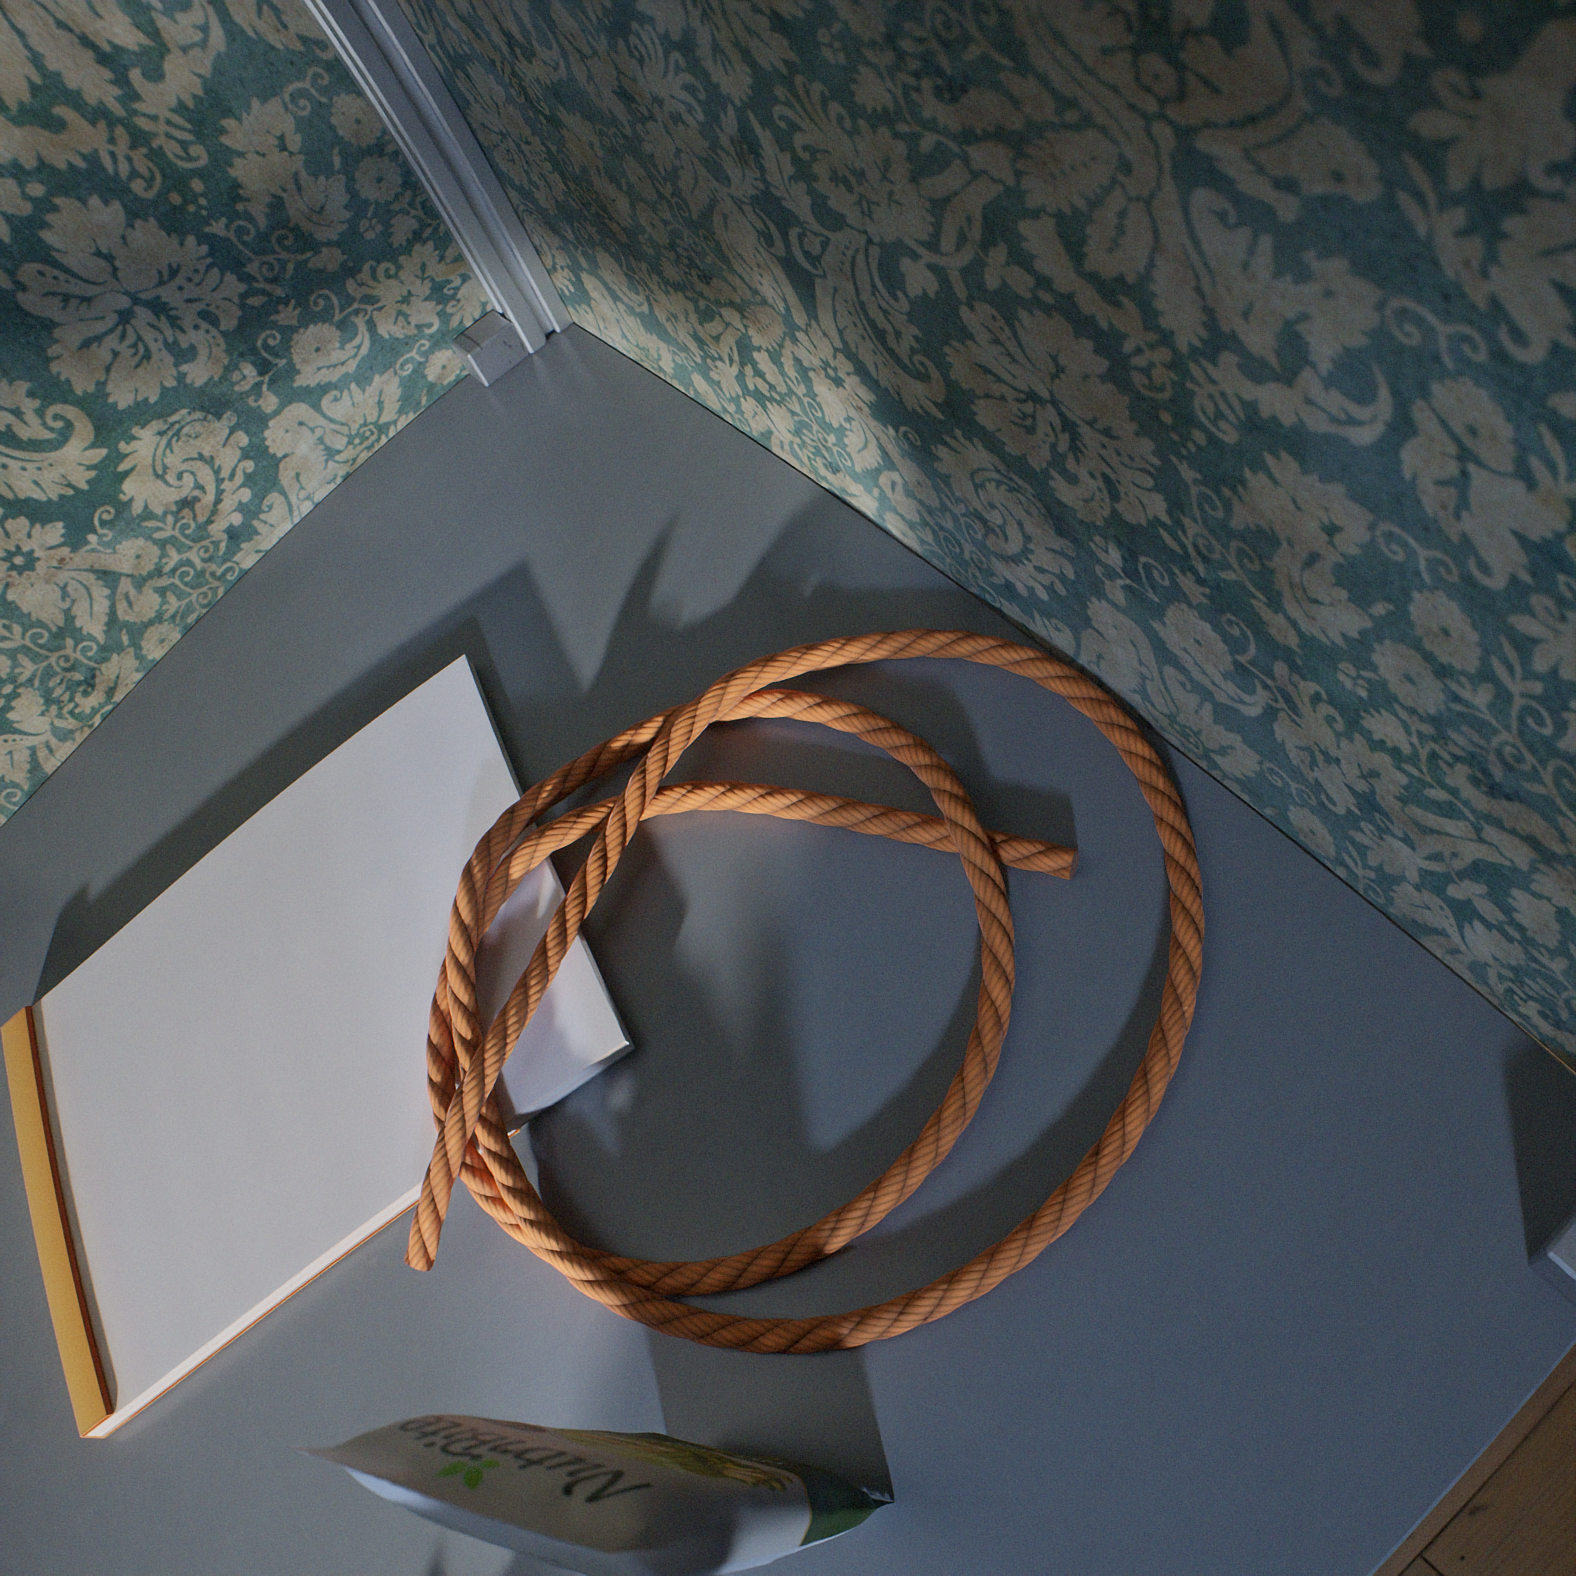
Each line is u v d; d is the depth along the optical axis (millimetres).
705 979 433
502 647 492
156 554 483
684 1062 424
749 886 443
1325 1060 408
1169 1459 372
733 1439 382
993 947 414
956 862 440
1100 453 325
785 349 414
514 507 521
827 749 459
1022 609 454
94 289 394
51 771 505
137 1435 392
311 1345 400
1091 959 425
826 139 278
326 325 476
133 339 414
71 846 488
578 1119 420
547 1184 413
